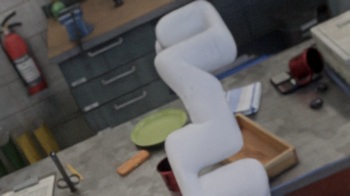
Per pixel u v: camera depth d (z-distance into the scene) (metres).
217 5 3.852
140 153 2.042
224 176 1.238
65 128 4.159
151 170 1.963
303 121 1.840
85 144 2.276
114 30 3.128
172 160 1.252
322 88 1.920
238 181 1.226
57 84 3.981
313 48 1.956
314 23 3.451
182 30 1.375
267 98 2.020
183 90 1.261
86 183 2.060
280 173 1.693
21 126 3.932
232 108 2.017
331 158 1.656
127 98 3.389
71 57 3.217
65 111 4.092
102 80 3.307
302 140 1.769
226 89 2.175
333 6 3.282
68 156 2.257
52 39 3.370
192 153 1.240
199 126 1.246
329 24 1.925
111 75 3.303
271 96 2.020
